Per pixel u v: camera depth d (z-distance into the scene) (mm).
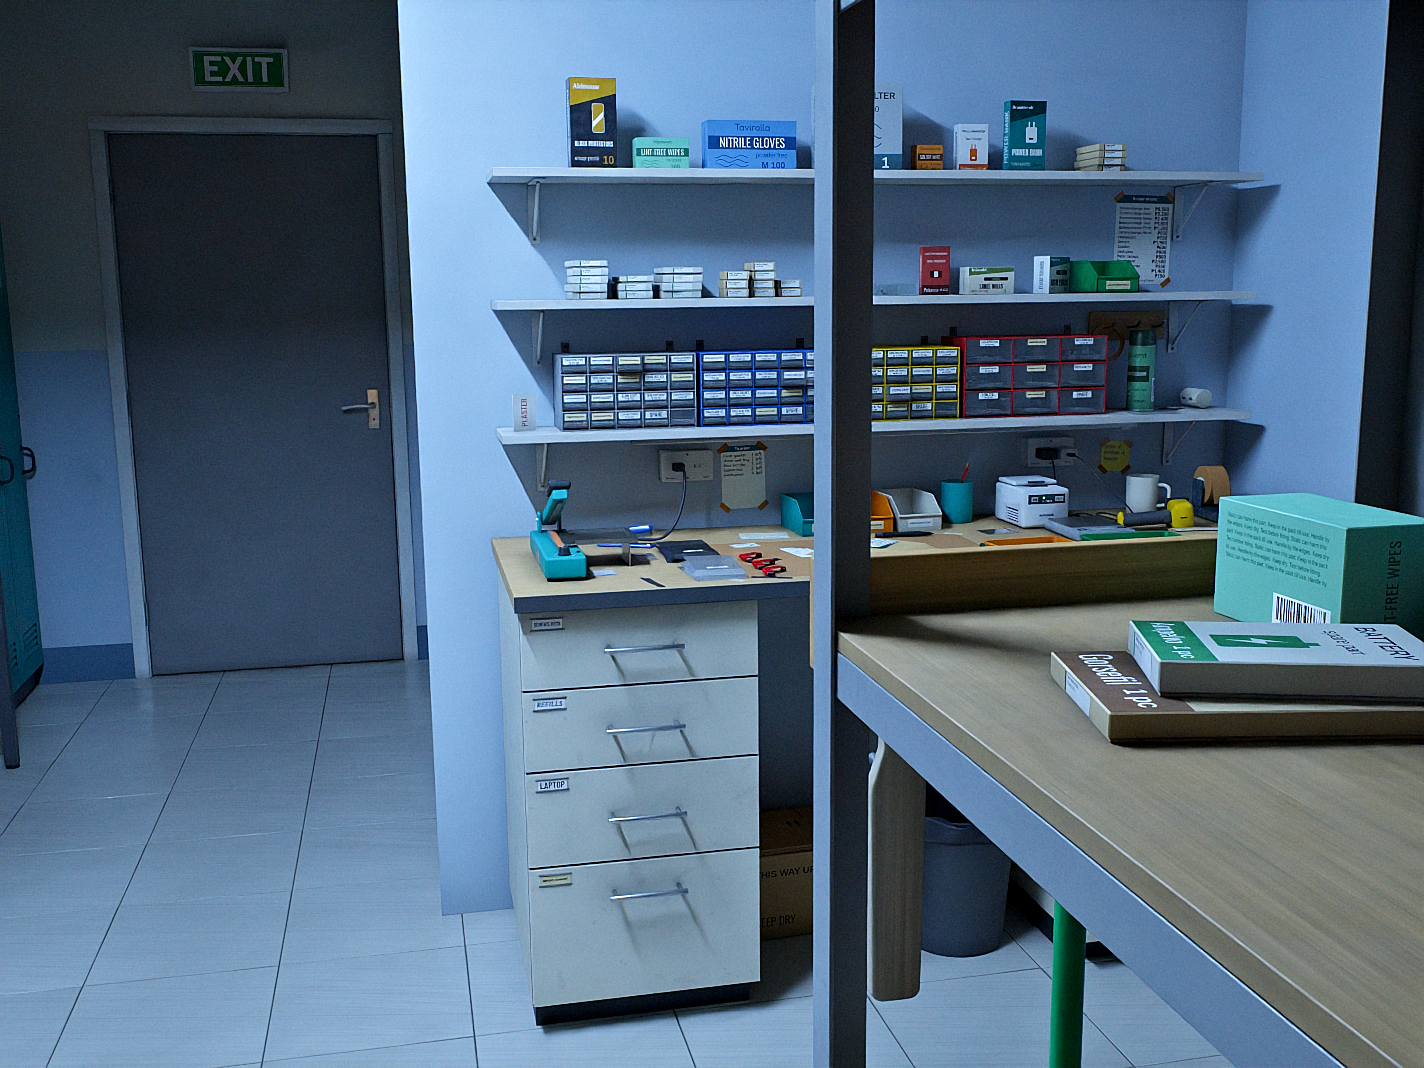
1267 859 486
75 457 5236
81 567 5307
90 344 5182
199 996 2967
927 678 714
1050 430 3459
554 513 2853
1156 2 3332
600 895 2750
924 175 3077
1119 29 3323
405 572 5557
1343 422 3111
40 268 5103
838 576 843
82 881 3555
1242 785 558
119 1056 2737
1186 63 3373
